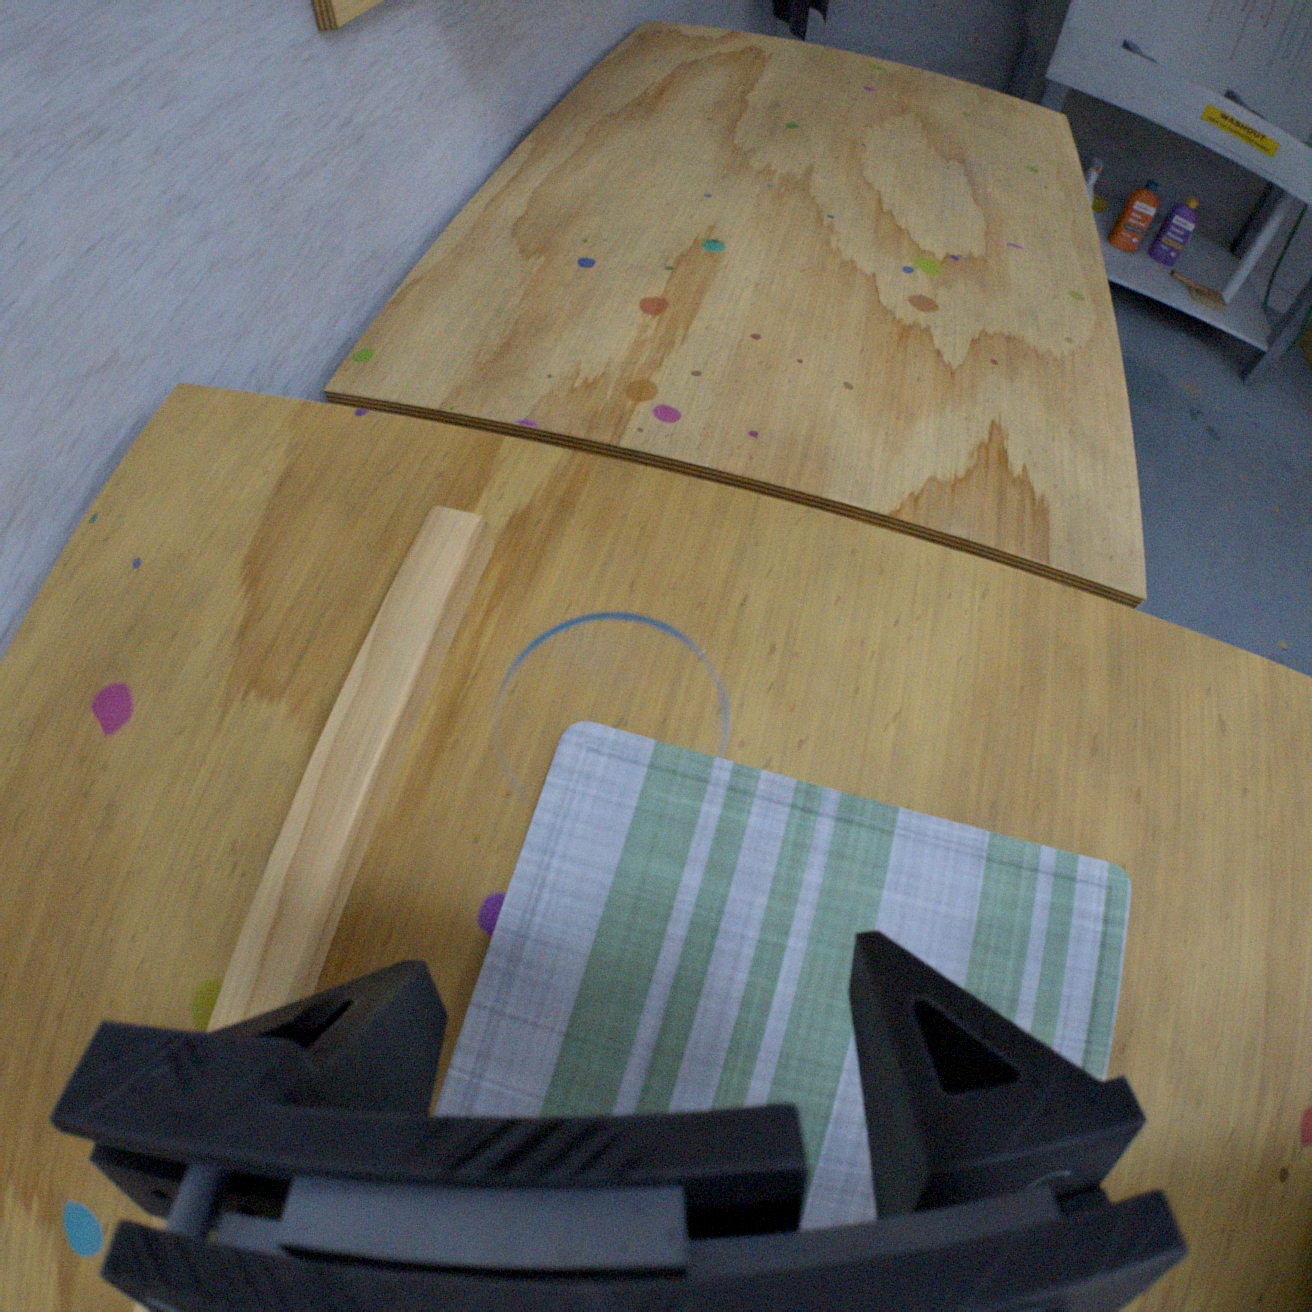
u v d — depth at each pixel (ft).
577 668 0.942
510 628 0.962
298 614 0.964
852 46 5.851
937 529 1.486
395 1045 0.336
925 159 2.134
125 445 1.132
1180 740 0.922
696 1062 0.750
